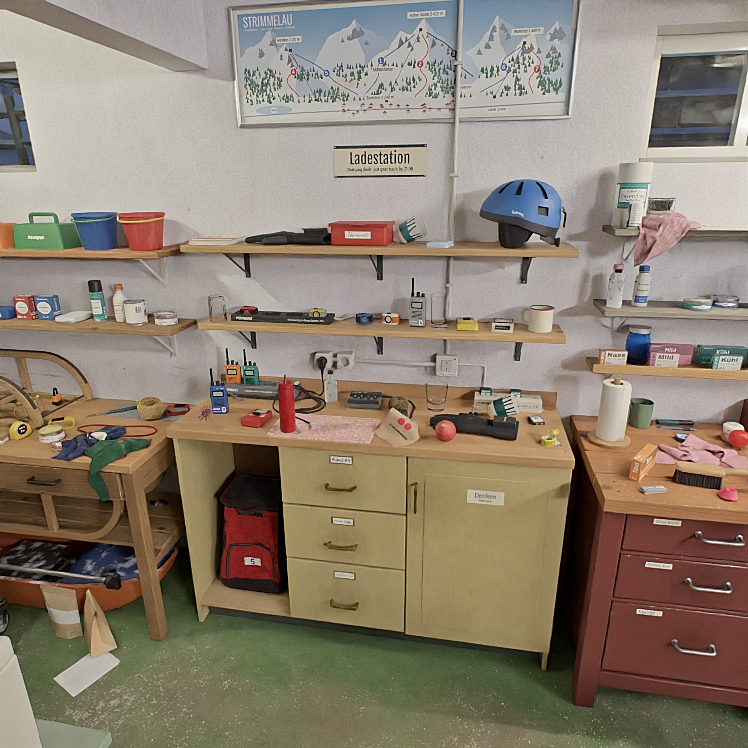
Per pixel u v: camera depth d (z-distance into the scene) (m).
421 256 2.060
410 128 1.922
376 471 1.871
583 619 1.823
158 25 1.666
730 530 1.593
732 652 1.723
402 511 1.904
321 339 2.243
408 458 1.832
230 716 1.874
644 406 1.984
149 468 2.061
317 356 2.218
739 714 1.866
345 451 1.851
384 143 1.953
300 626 2.254
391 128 1.933
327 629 2.235
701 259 1.890
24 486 2.028
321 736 1.804
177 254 2.235
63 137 2.161
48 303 2.279
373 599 2.053
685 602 1.696
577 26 1.723
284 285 2.195
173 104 2.043
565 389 2.126
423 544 1.930
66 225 2.160
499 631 1.993
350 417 2.028
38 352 2.444
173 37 1.749
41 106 2.137
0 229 2.166
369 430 1.919
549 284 2.008
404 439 1.850
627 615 1.749
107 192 2.203
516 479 1.785
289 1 1.861
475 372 2.169
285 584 2.267
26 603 2.337
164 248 2.147
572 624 2.094
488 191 1.943
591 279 1.976
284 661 2.089
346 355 2.194
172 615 2.318
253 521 2.231
